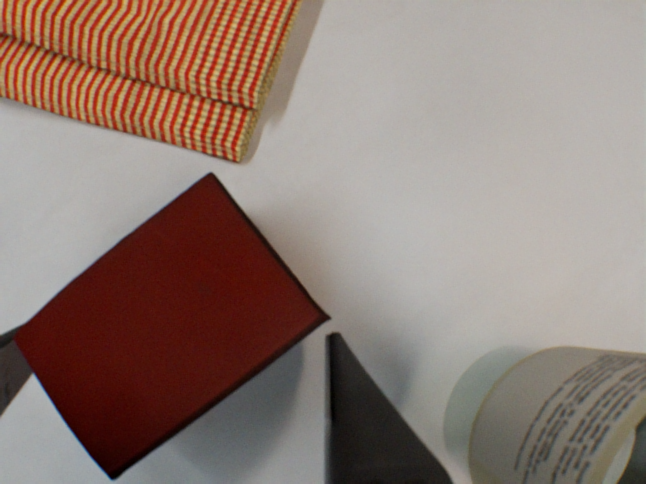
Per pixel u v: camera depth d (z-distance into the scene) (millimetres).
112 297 124
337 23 193
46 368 120
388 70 191
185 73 170
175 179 181
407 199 184
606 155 190
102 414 119
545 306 180
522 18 197
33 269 174
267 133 185
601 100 193
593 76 195
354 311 177
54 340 122
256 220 180
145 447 119
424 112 189
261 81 171
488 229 183
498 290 180
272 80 186
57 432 166
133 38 170
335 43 191
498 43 195
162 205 180
